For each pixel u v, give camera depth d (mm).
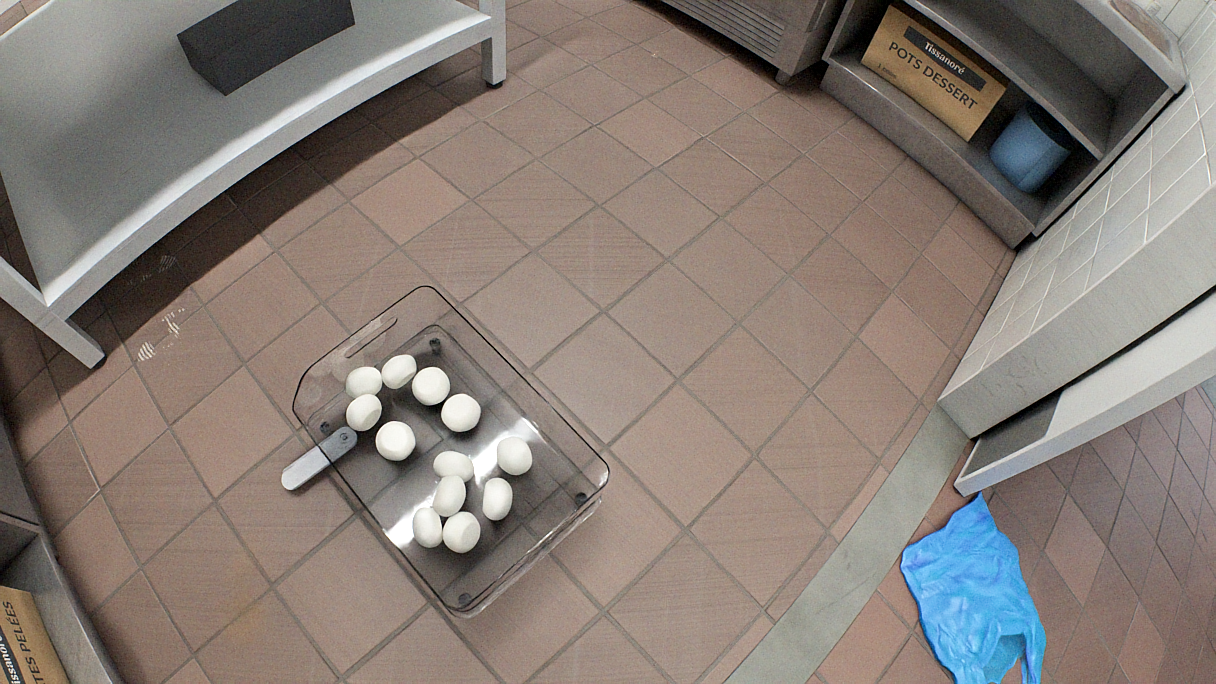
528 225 1209
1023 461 798
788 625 924
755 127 1343
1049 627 891
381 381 983
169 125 1051
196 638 919
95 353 1066
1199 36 492
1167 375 471
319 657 913
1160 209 481
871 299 1156
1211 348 389
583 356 1099
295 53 1112
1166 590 891
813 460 1027
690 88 1394
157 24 1239
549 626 934
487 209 1225
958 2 991
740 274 1169
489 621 937
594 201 1236
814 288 1162
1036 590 921
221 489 1012
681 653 914
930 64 1103
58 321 934
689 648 917
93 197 985
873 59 1232
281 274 1174
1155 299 515
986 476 898
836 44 1232
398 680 903
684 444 1039
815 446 1036
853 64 1267
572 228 1207
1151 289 514
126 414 1067
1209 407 1077
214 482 1017
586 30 1489
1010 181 1134
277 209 1240
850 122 1378
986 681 864
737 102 1379
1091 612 894
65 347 989
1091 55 897
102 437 1050
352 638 927
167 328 1134
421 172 1269
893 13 1078
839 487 1008
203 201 1021
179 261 1198
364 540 983
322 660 912
